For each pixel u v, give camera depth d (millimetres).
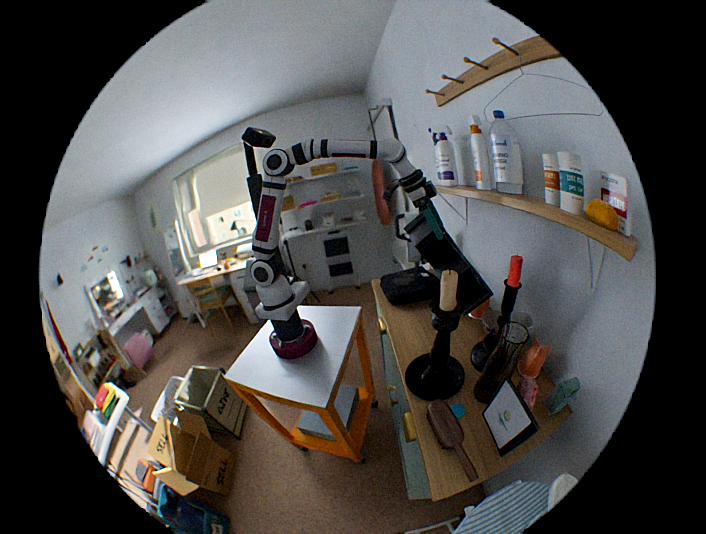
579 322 222
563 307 285
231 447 871
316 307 888
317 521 434
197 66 439
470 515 87
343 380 1417
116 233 1538
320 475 738
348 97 1738
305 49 720
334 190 2251
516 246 467
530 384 256
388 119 1210
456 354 505
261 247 514
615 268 104
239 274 1977
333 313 826
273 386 520
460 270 462
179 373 1522
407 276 853
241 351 1850
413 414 378
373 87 1308
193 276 2062
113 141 432
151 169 1553
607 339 115
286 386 518
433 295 771
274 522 387
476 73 278
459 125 543
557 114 117
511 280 337
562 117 118
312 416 861
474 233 704
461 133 556
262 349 679
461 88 391
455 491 171
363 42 700
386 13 336
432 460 258
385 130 1375
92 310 950
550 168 189
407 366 516
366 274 2723
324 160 2091
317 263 2627
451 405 368
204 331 2257
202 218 2339
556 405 192
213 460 609
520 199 259
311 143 401
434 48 358
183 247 2389
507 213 475
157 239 2274
